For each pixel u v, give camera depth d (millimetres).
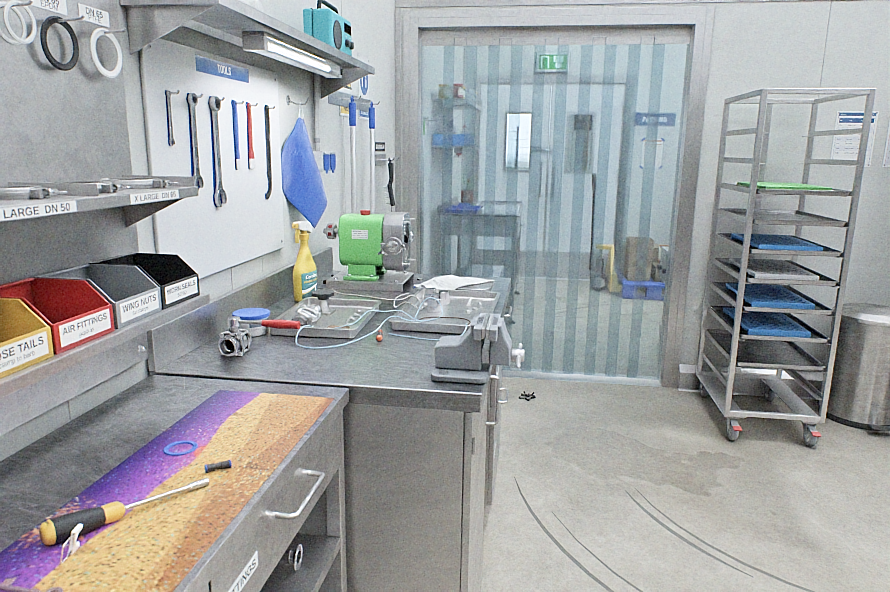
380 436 1442
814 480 2841
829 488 2774
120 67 1276
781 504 2642
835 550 2340
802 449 3138
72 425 1190
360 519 1495
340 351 1646
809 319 3743
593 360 4425
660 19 3511
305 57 1889
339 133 2806
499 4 3622
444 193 5959
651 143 6769
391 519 1483
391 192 3480
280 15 2131
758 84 3519
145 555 815
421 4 3683
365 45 3144
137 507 923
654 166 6814
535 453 3054
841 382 3418
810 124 3406
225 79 1761
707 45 3504
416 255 3995
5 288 1031
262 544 983
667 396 3793
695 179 3660
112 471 1024
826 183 3575
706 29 3488
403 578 1512
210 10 1482
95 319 1028
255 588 965
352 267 2404
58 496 950
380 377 1464
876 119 3469
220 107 1709
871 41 3396
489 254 7276
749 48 3488
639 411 3568
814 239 3647
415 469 1447
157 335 1481
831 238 3632
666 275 3963
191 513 910
